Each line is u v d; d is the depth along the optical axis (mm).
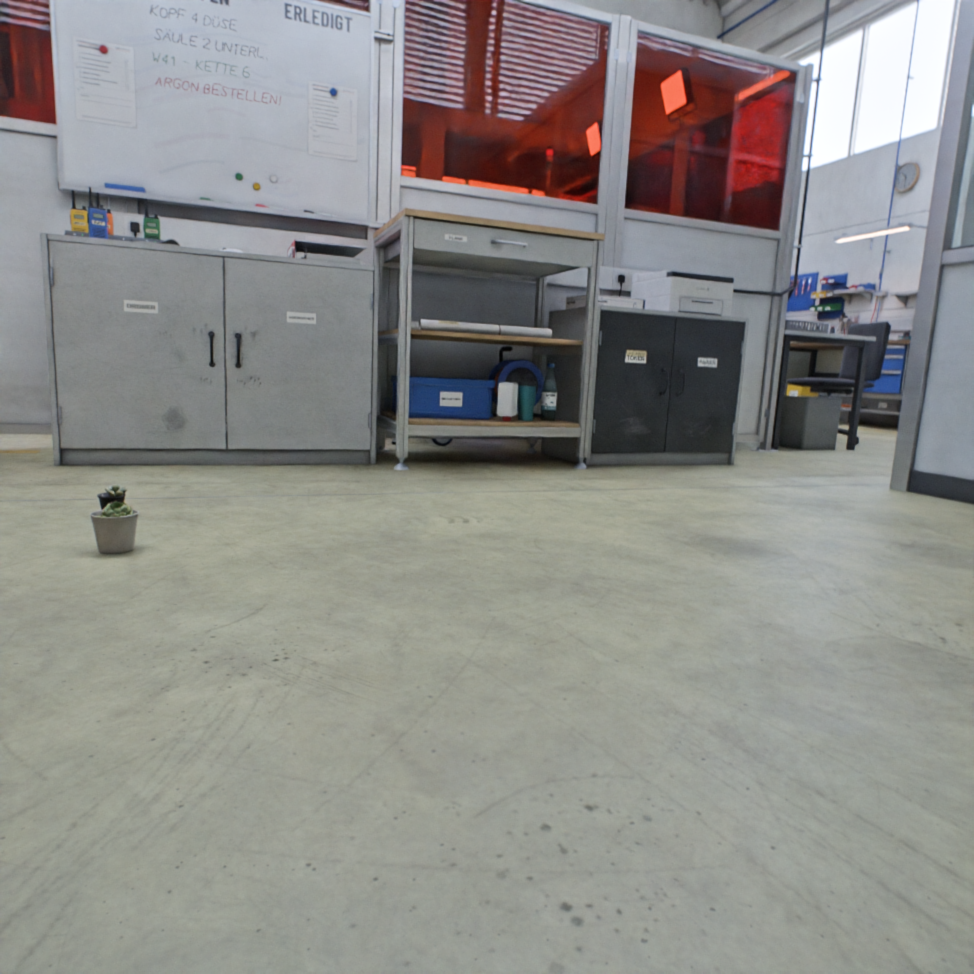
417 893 559
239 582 1312
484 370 3593
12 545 1485
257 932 513
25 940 497
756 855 623
